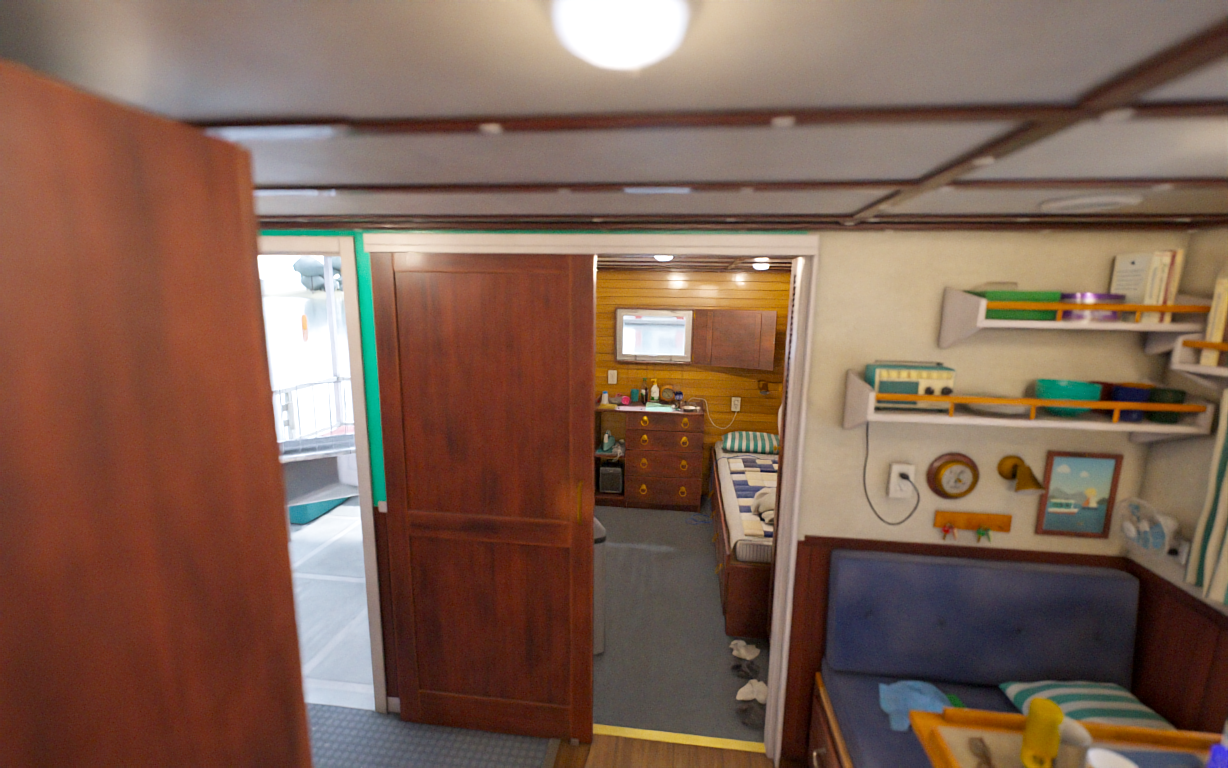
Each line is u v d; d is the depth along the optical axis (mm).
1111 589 1634
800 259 1689
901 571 1706
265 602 704
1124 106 614
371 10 444
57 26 480
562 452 1833
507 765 1921
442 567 1969
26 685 448
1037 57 508
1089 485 1671
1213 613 1417
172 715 579
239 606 662
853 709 1611
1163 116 628
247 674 679
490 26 467
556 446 1832
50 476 459
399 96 637
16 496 436
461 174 1048
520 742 2021
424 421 1877
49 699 465
